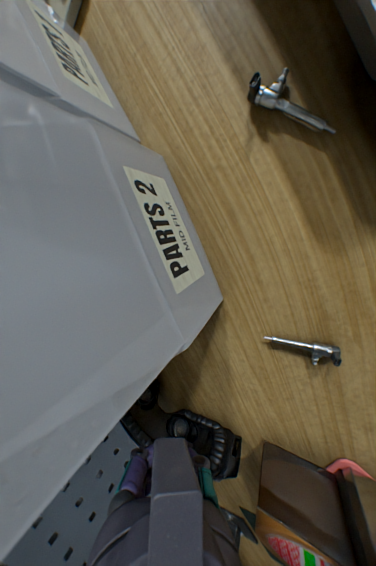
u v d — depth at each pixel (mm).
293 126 71
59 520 167
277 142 77
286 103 65
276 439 144
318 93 61
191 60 80
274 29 60
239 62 71
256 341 122
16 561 131
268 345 118
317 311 94
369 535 76
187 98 89
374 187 63
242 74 72
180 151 104
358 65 52
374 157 60
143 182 82
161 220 86
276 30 60
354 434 102
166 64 87
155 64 90
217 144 91
